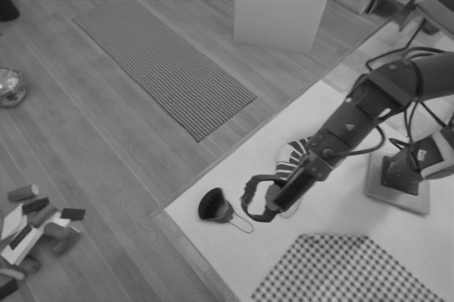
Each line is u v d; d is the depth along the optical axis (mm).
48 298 1340
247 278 590
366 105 350
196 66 2115
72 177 1659
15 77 1842
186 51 2195
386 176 689
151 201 1584
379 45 2244
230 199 678
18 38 2286
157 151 1749
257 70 2104
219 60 2157
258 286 581
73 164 1703
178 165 1700
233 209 655
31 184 1637
